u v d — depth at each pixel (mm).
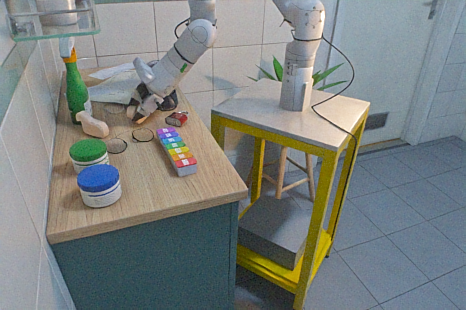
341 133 972
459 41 2123
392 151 2401
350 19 1866
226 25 1514
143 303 759
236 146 1883
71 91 851
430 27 2114
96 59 1387
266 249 1340
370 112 2301
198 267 765
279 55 1691
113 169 641
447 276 1481
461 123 2563
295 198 1923
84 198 620
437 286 1435
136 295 736
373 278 1472
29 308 409
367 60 2059
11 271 375
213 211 694
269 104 1134
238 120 1049
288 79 1049
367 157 2323
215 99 1682
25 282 415
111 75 1214
